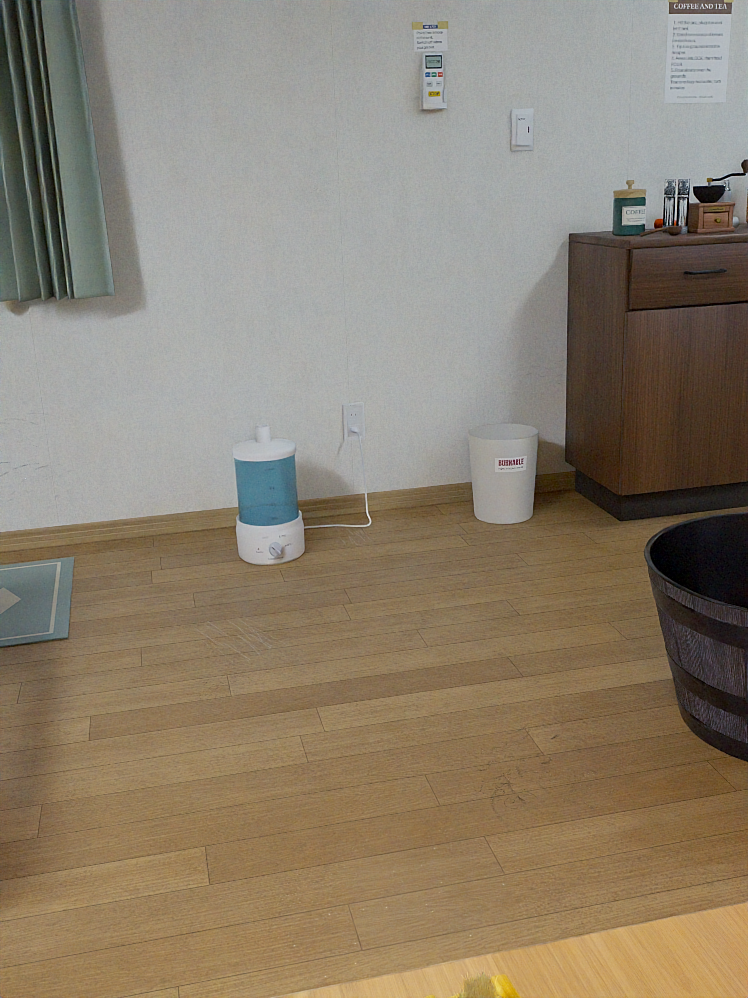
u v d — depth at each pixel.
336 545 3.046
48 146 2.783
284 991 1.387
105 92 2.825
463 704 2.111
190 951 1.467
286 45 2.892
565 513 3.237
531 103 3.087
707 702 1.872
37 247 2.765
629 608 2.529
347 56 2.935
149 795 1.845
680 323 2.931
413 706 2.112
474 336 3.258
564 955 0.459
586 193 3.204
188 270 3.009
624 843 1.658
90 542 3.164
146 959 1.455
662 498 3.150
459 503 3.379
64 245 2.776
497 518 3.161
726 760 1.874
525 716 2.054
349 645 2.397
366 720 2.066
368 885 1.587
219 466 3.198
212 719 2.095
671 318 2.920
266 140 2.953
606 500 3.221
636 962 0.453
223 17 2.836
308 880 1.604
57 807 1.821
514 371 3.321
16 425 3.029
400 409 3.274
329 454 3.265
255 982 1.405
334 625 2.507
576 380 3.275
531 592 2.650
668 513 3.170
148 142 2.886
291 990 1.388
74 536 3.159
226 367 3.115
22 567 2.965
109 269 2.849
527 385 3.345
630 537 3.006
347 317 3.152
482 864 1.623
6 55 2.703
